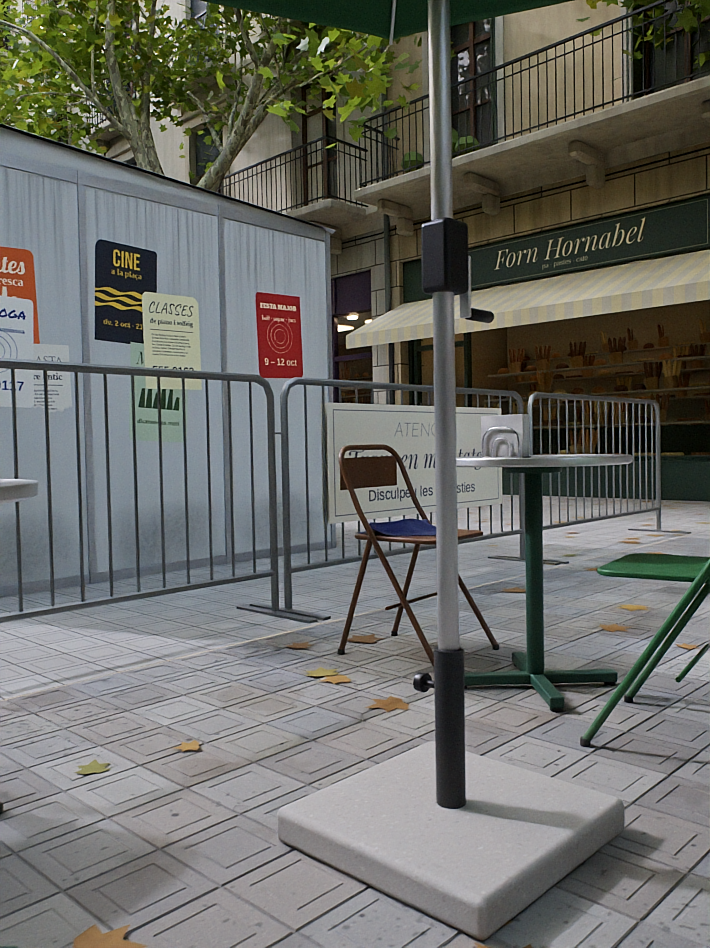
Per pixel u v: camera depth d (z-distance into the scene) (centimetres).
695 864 149.2
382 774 175.0
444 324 155.4
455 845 143.5
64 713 241.4
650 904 136.3
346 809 158.5
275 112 763.6
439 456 156.8
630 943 125.8
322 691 257.9
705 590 226.7
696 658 212.7
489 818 153.5
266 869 150.0
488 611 375.1
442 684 157.4
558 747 207.0
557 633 329.6
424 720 229.0
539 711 234.7
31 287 447.2
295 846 156.1
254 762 201.6
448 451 156.3
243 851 156.9
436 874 133.9
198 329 527.7
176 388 515.9
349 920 133.8
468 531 301.9
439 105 154.0
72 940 129.4
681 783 183.9
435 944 126.6
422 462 450.5
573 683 261.3
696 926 130.0
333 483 400.0
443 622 157.7
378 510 424.3
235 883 145.4
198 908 137.7
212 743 214.5
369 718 232.2
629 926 130.3
